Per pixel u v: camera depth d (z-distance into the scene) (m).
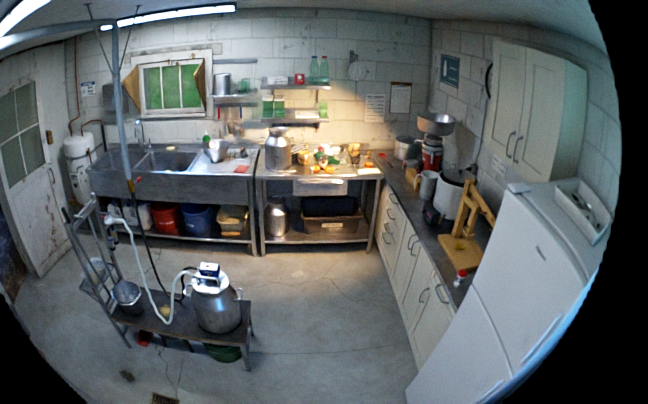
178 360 1.788
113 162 3.268
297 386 1.671
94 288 1.529
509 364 0.594
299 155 2.923
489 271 0.977
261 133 3.297
